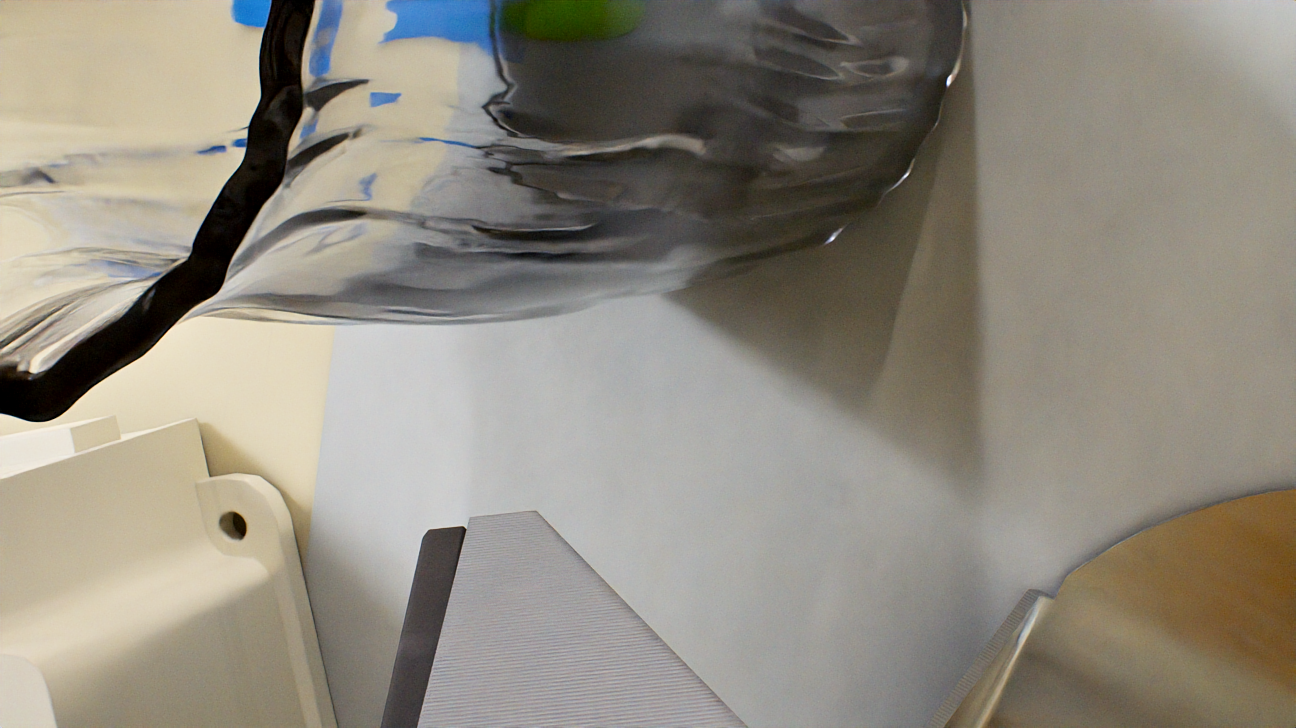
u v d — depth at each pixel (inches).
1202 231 15.19
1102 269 15.40
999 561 15.80
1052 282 15.50
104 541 16.05
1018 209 15.51
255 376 17.25
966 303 15.67
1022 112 15.43
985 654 14.79
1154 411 15.40
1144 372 15.39
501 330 16.62
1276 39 14.92
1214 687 15.39
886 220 15.77
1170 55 15.12
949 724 14.26
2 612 14.92
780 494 16.18
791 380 16.07
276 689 16.88
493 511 16.78
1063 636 15.64
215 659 16.25
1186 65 15.10
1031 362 15.59
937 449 15.84
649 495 16.44
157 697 15.55
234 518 17.42
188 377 17.40
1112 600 15.52
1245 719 15.35
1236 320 15.19
